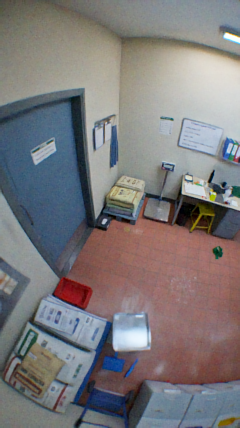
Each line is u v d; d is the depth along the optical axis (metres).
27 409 0.332
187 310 1.752
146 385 0.885
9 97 0.613
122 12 0.594
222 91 1.521
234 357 1.146
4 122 0.745
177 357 1.300
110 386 1.031
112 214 2.776
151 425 0.373
